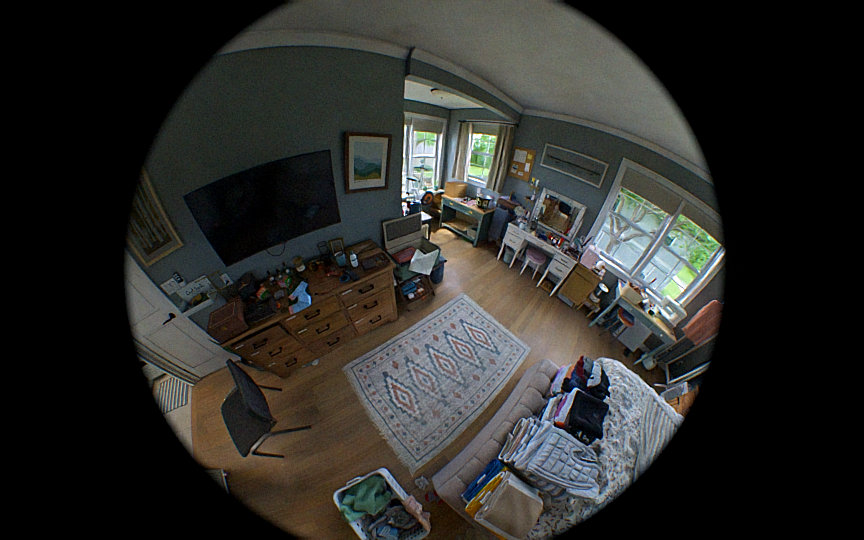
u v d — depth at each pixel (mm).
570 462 336
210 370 887
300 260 1170
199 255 619
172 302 496
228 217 610
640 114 456
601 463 310
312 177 864
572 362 1451
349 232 1472
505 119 2037
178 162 293
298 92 581
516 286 2445
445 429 1055
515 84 1042
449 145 3152
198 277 653
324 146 921
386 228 1585
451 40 561
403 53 713
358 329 1553
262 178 654
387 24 405
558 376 966
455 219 3805
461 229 3363
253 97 427
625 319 1323
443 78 982
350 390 1256
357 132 970
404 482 695
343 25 352
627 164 1038
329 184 969
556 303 2185
